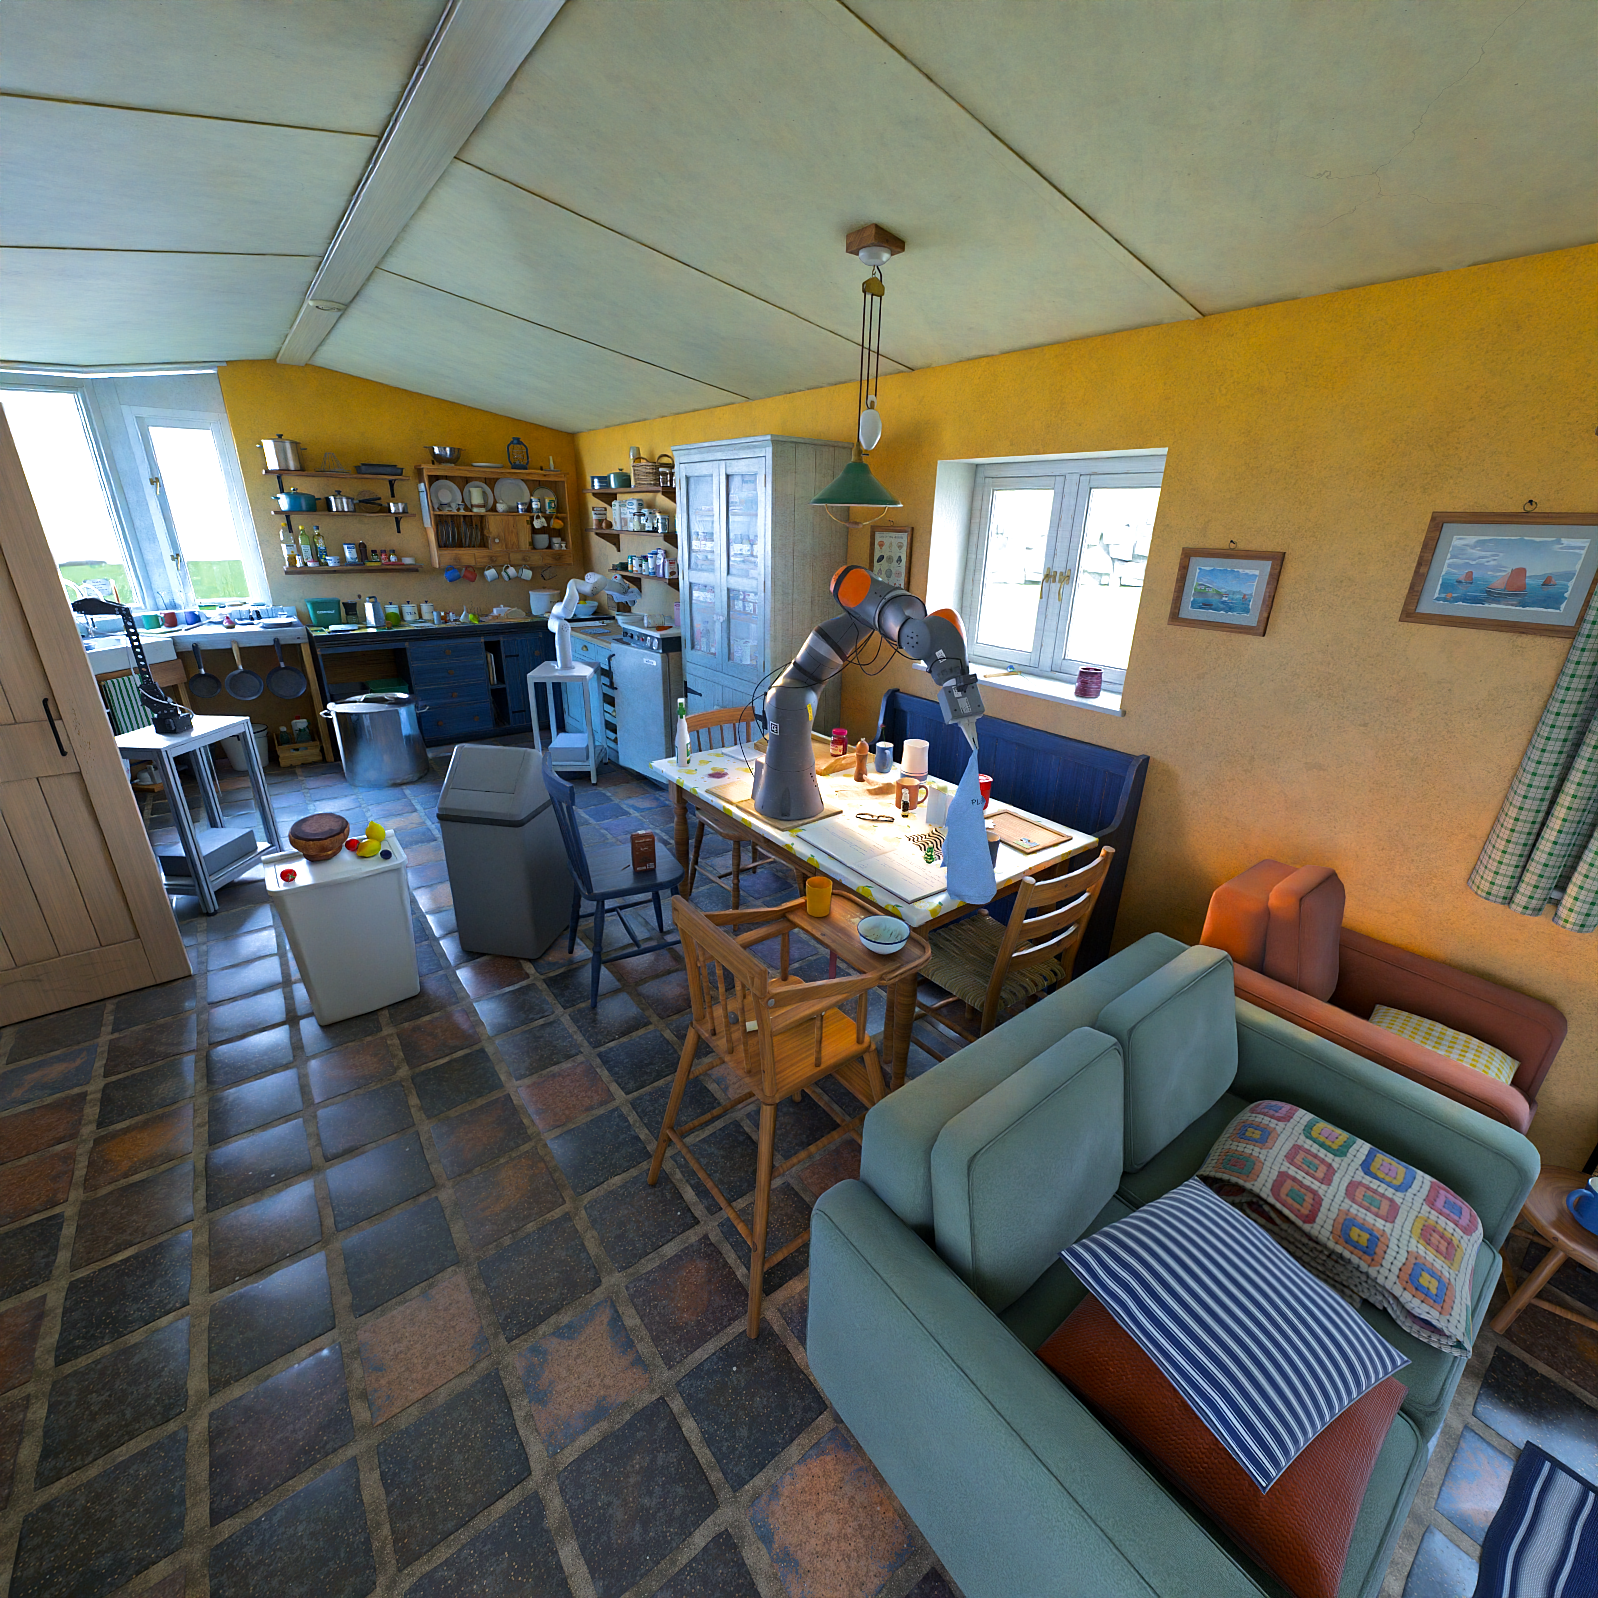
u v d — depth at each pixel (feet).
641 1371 5.009
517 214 7.246
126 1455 4.510
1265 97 4.285
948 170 5.454
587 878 8.202
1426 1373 3.842
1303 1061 5.365
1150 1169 4.995
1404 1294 3.951
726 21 4.340
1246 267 6.158
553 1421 4.722
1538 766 5.625
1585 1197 5.113
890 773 9.392
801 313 8.669
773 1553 4.145
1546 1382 5.070
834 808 8.097
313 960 7.909
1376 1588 3.094
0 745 7.428
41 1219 5.967
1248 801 7.746
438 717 17.756
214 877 10.478
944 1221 3.851
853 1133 6.467
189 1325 5.226
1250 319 6.862
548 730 19.578
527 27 4.519
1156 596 8.079
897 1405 3.745
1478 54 3.781
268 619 15.871
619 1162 6.616
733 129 5.360
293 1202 6.163
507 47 4.719
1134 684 8.485
